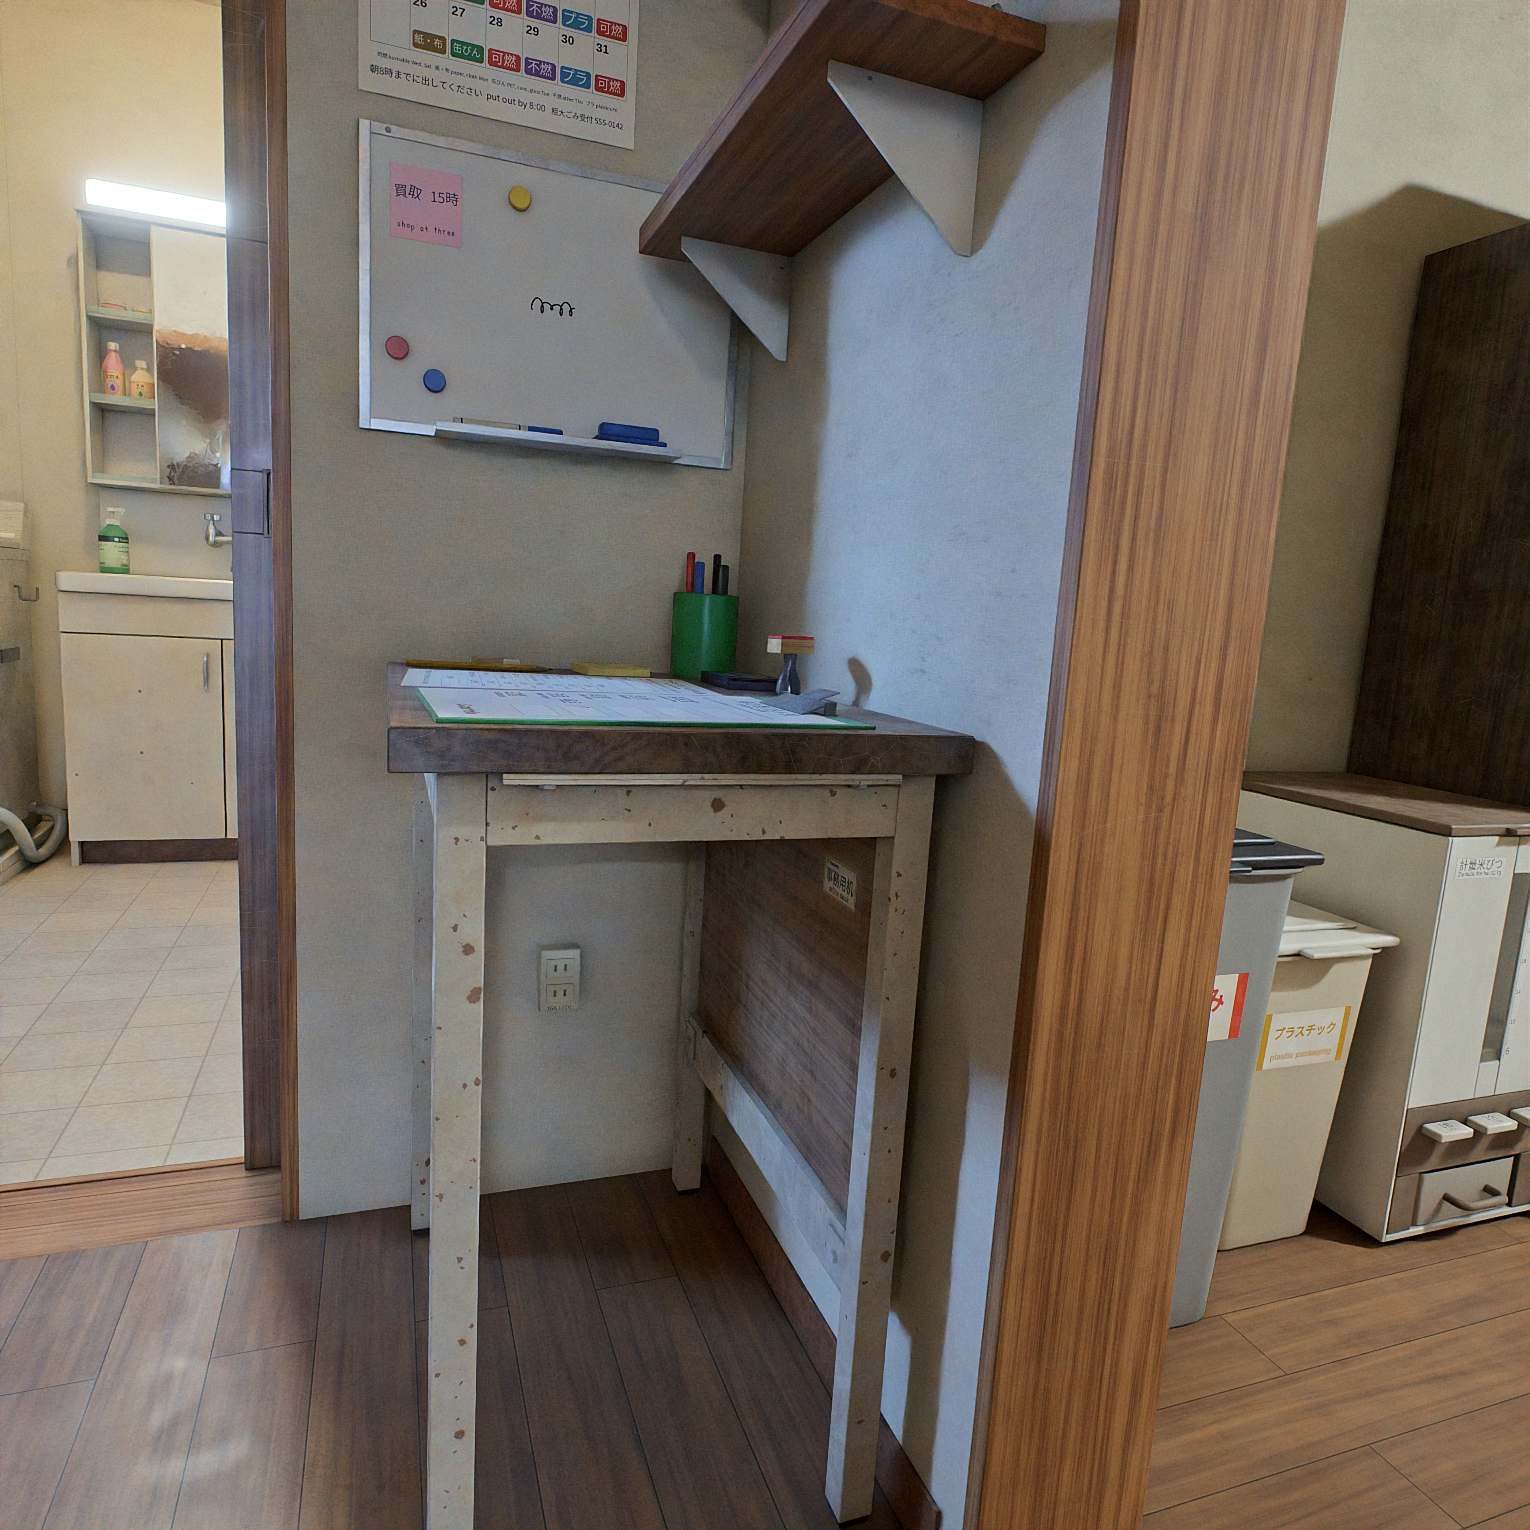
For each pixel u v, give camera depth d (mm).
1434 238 1686
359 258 1143
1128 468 694
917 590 906
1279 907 1119
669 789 737
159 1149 1445
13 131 2878
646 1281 1227
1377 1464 1019
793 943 1047
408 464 1203
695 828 748
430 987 1240
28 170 2904
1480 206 1709
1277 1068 1314
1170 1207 837
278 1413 998
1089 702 715
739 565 1362
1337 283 1632
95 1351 1063
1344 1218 1456
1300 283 729
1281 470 751
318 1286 1183
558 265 1218
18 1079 1617
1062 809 723
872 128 779
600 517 1290
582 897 1365
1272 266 718
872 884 878
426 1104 1262
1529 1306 1283
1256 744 1734
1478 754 1585
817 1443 1002
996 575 789
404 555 1218
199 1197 1339
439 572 1235
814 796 778
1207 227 685
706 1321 1165
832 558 1079
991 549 795
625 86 1214
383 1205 1340
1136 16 643
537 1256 1261
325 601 1196
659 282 1262
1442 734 1639
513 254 1199
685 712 805
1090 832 734
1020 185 760
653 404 1284
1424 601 1668
